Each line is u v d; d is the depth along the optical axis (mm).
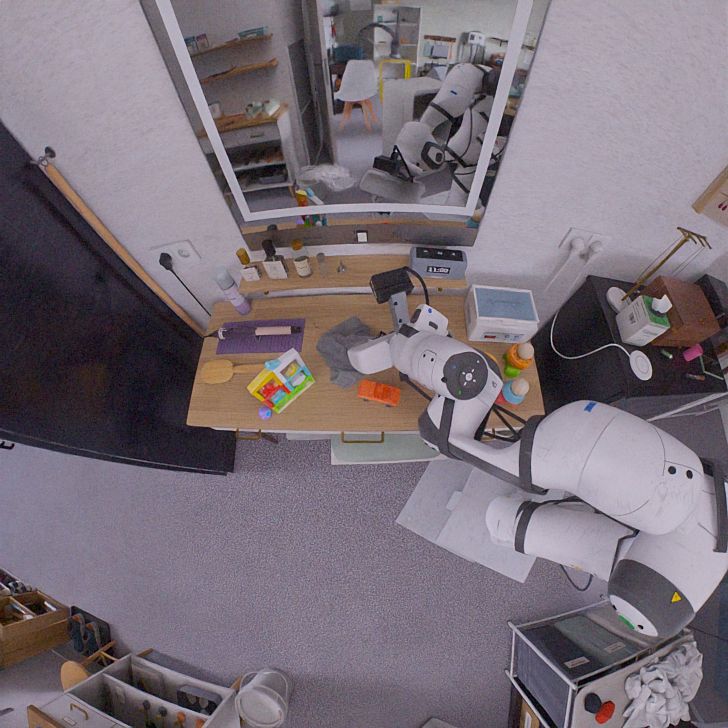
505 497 781
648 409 837
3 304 285
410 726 876
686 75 190
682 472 158
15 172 237
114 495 1293
